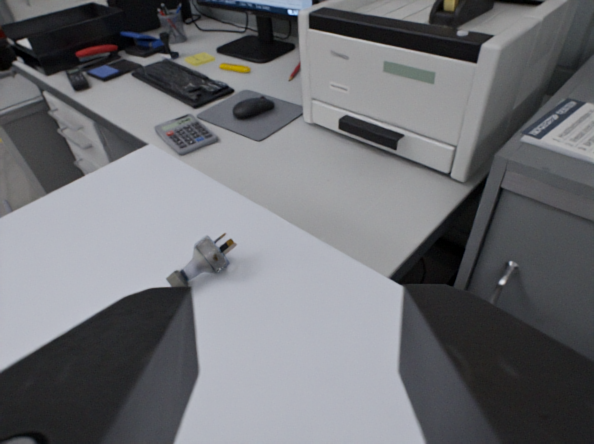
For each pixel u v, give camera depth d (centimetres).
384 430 29.3
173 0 162.4
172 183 54.9
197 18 169.5
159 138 95.5
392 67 70.4
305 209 72.0
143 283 41.7
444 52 63.0
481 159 74.2
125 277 42.5
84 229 48.9
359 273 40.6
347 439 29.1
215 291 40.2
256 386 32.5
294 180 78.9
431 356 7.8
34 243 47.7
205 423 30.6
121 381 6.5
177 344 8.6
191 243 45.7
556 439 5.2
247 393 32.2
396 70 70.2
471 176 75.7
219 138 93.4
